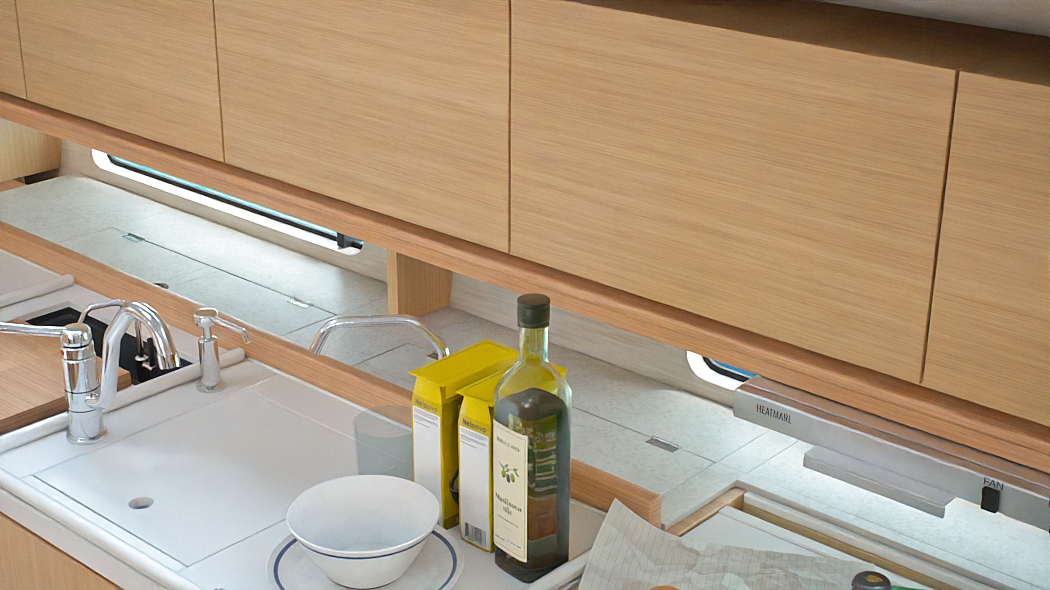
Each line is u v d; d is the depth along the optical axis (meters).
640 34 1.542
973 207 1.351
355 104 1.863
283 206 2.023
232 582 1.504
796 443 1.776
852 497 1.660
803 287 1.497
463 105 1.739
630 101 1.575
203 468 1.720
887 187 1.403
